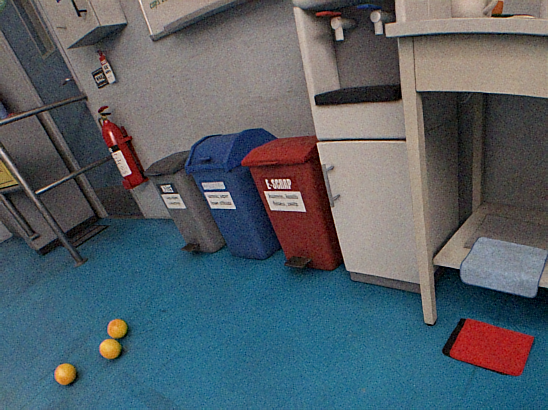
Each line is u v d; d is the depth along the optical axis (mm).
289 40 856
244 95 1048
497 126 949
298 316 1064
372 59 688
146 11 790
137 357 944
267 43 872
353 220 967
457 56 480
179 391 854
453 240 950
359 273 1147
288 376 899
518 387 886
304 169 911
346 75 734
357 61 699
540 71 464
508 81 492
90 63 1007
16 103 1309
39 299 1254
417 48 483
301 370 914
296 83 979
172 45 907
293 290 1160
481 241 926
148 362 929
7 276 1524
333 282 1185
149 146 1359
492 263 867
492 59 470
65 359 938
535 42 430
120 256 1486
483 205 1119
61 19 731
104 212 2016
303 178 933
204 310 1101
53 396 817
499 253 894
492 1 436
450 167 989
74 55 980
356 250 1054
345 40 659
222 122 1165
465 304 1099
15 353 963
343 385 882
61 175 1623
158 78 1034
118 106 1188
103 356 898
